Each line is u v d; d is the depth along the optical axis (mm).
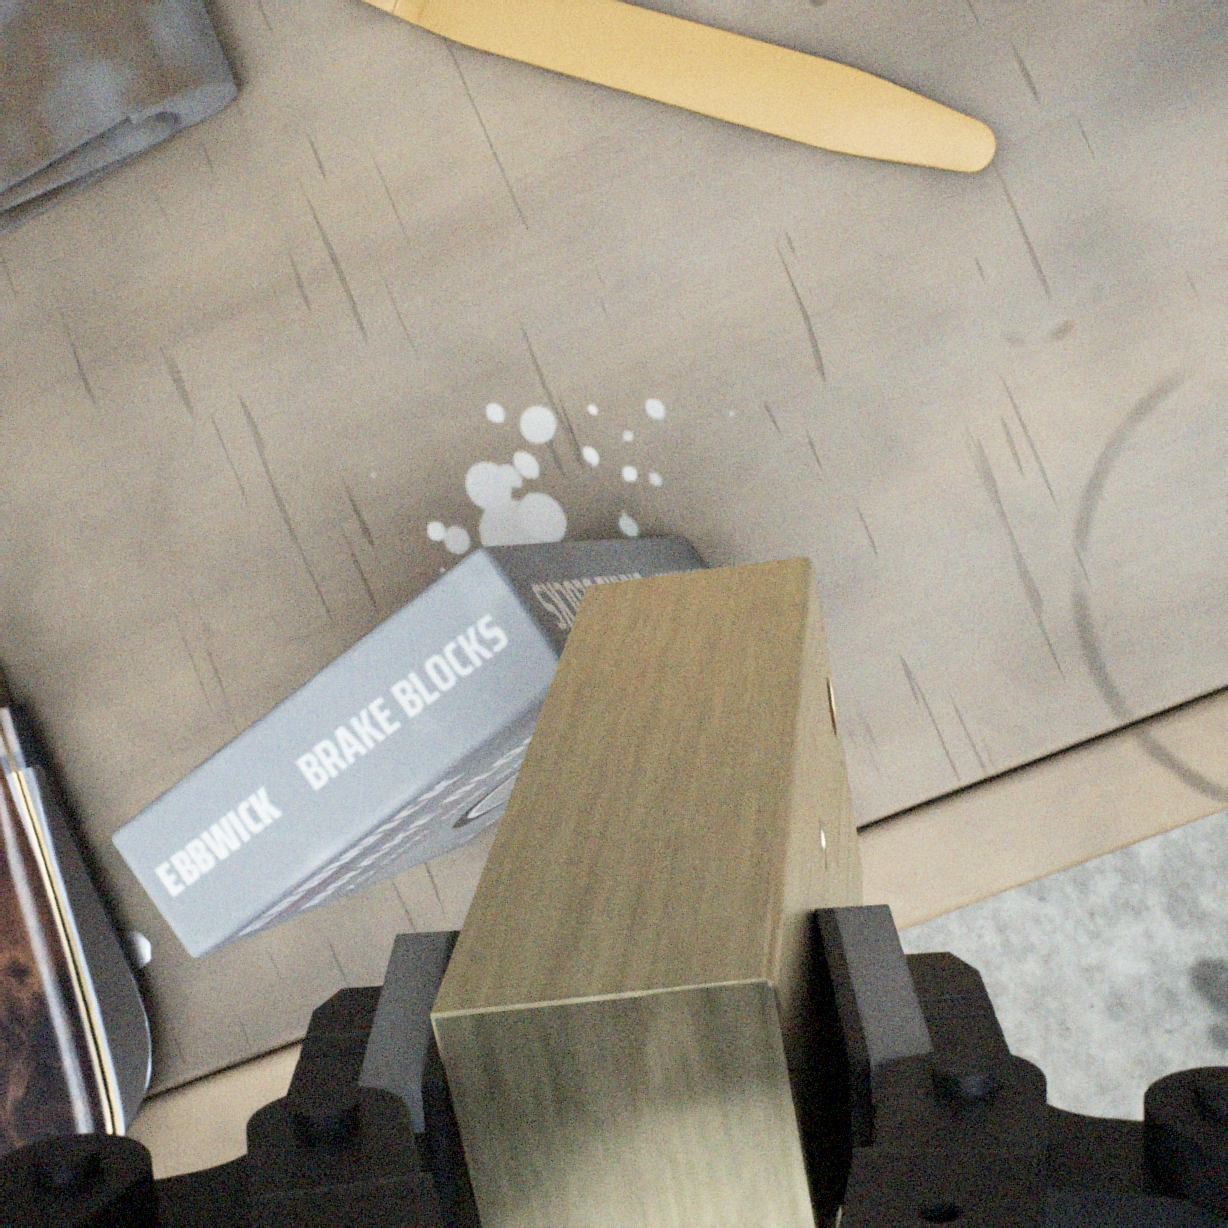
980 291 414
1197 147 403
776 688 238
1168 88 404
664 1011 181
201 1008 460
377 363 444
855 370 420
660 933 190
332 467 447
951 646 418
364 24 441
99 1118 454
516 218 435
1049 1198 169
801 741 229
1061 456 412
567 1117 185
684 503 430
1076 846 414
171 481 456
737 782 217
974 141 409
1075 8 407
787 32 421
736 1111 183
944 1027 197
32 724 466
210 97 439
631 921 193
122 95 431
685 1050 182
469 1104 186
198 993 460
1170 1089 172
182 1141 462
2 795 454
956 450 416
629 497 432
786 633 253
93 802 464
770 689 238
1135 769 411
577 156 432
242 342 451
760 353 425
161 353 455
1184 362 405
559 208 433
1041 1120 168
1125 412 408
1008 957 1318
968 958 1324
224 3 448
